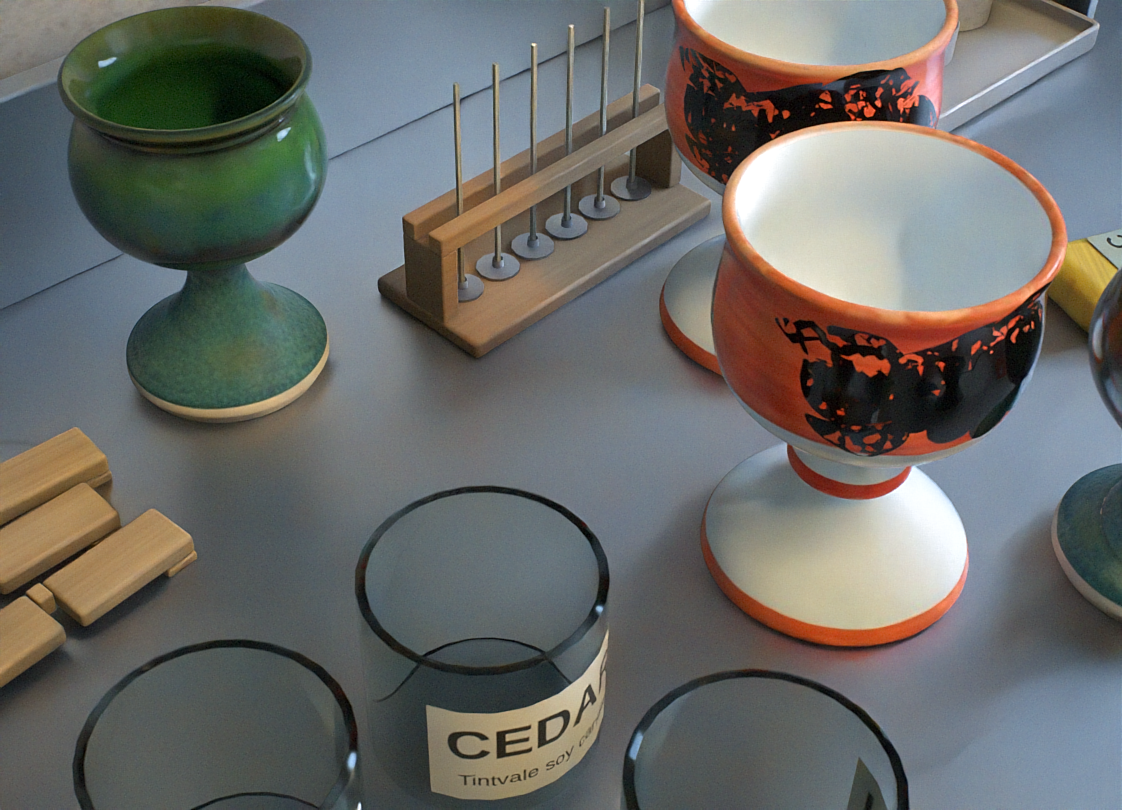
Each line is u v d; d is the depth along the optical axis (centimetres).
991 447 61.8
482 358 65.2
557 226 70.2
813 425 48.2
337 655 54.1
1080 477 60.7
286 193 56.3
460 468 60.6
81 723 52.0
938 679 53.7
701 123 57.9
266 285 64.3
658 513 59.1
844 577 54.2
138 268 69.2
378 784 50.4
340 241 70.8
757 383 48.8
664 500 59.5
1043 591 56.5
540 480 60.2
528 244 69.0
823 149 52.0
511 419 62.6
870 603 54.1
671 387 64.1
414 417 62.6
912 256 54.6
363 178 74.3
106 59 57.7
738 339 48.9
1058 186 74.5
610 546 57.8
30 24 63.4
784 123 56.0
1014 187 50.3
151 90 60.6
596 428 62.3
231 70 60.4
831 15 63.2
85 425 62.1
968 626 55.3
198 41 59.2
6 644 52.8
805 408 47.9
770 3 63.0
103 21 65.5
